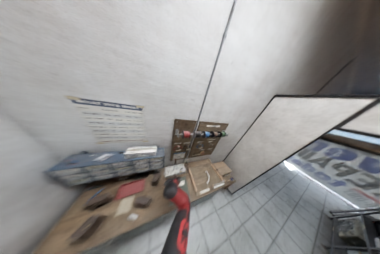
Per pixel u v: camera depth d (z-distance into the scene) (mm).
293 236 1185
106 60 362
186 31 396
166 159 993
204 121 808
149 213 629
